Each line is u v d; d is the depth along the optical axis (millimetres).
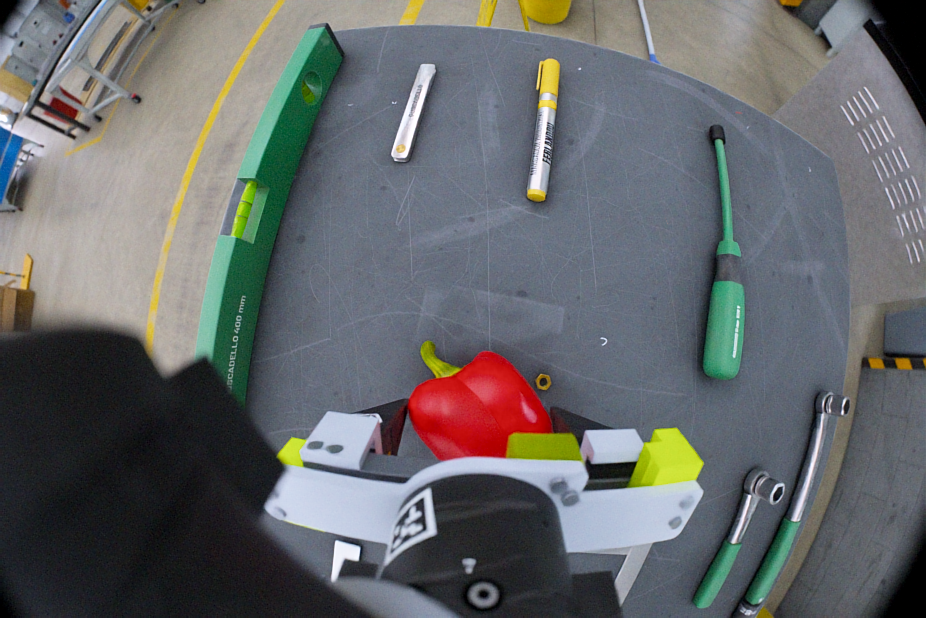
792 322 201
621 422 221
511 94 248
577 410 226
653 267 225
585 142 238
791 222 205
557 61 245
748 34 984
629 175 231
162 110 1452
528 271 238
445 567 60
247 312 248
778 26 938
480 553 62
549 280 235
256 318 262
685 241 222
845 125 358
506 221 242
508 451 105
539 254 237
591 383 226
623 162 233
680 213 224
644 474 99
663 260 224
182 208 1321
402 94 261
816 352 193
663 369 219
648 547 206
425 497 85
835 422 181
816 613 462
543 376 227
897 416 481
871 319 804
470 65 255
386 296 250
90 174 1580
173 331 1275
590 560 215
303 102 244
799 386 195
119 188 1457
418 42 264
